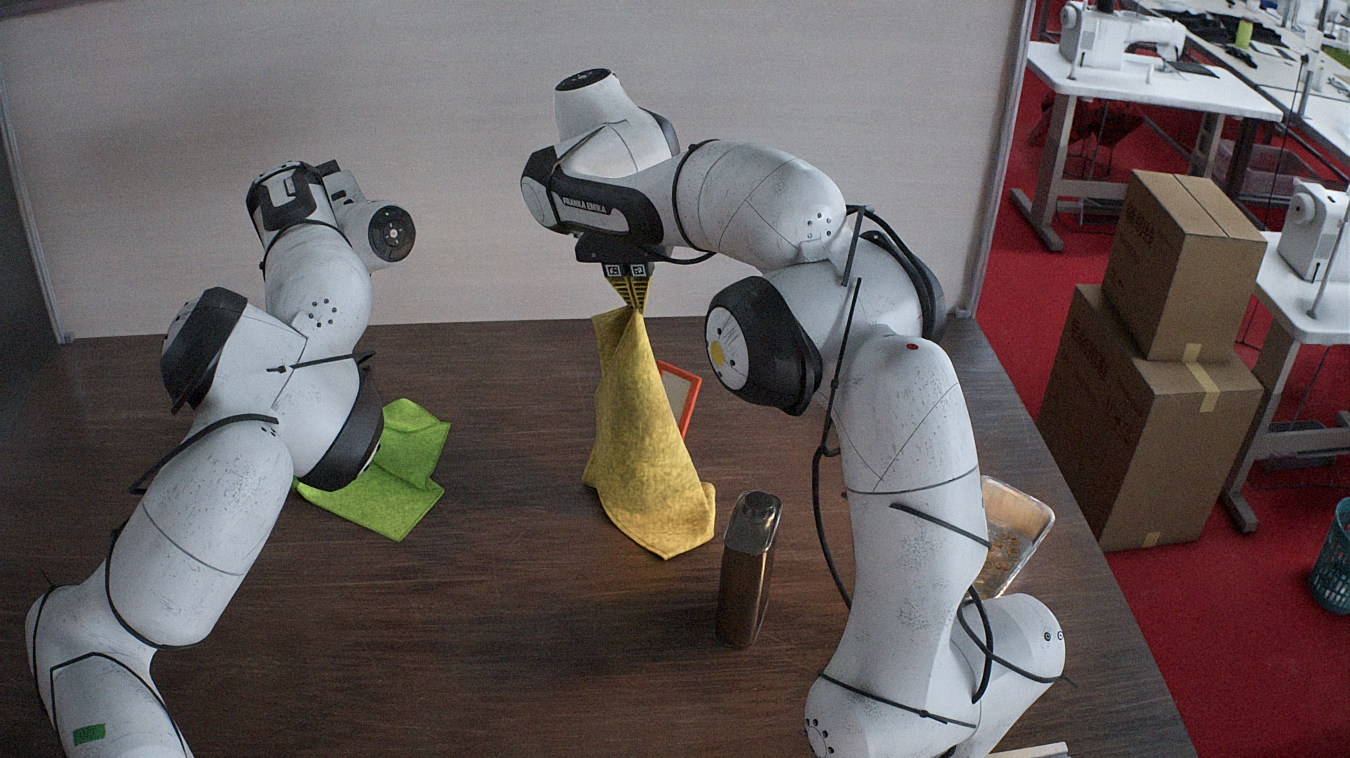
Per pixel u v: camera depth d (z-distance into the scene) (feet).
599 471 5.029
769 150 2.947
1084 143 16.094
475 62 5.380
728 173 2.924
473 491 5.158
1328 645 7.810
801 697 4.216
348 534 4.859
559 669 4.290
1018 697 2.676
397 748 3.897
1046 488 5.329
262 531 2.529
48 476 5.012
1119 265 8.637
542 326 6.371
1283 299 7.846
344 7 5.084
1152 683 4.243
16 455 5.127
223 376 2.576
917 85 5.701
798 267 2.782
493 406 5.717
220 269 5.952
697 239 3.141
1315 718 7.158
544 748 3.957
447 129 5.601
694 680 4.275
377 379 5.872
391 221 3.902
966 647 2.661
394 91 5.422
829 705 2.578
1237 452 8.304
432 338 6.226
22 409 5.468
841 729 2.534
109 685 2.380
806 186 2.781
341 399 2.792
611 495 4.996
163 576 2.379
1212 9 17.015
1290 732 7.069
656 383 4.739
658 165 3.207
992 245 13.451
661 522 5.006
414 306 6.278
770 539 4.141
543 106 5.584
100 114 5.211
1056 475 5.417
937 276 6.519
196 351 2.549
